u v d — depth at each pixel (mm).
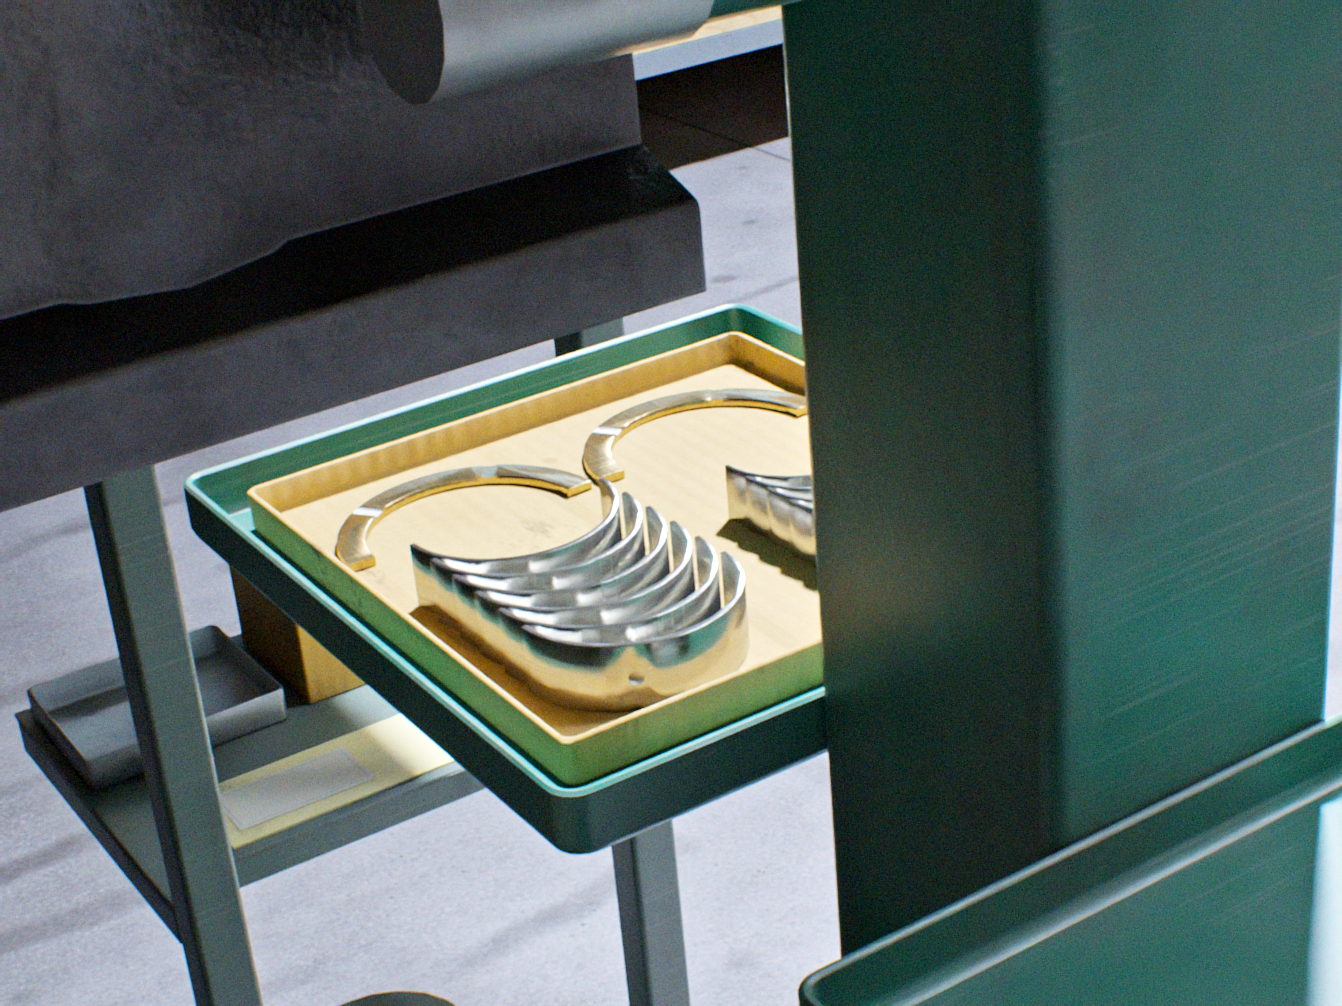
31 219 318
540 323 351
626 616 626
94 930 1560
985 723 524
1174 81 458
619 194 358
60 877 1621
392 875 1590
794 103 513
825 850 1572
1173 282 477
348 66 337
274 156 335
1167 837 532
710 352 815
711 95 3256
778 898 1527
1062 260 458
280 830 1064
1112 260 465
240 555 707
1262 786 546
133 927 1559
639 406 784
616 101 364
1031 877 510
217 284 331
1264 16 466
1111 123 452
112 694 1190
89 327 322
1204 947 505
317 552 692
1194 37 457
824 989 485
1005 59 447
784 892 1533
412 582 688
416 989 1472
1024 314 467
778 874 1552
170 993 1489
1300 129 483
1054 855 514
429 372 343
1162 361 483
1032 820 520
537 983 1467
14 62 310
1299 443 516
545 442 771
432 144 349
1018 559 494
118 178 320
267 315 328
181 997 1485
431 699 605
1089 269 462
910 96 476
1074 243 458
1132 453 487
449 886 1572
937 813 554
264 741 1138
